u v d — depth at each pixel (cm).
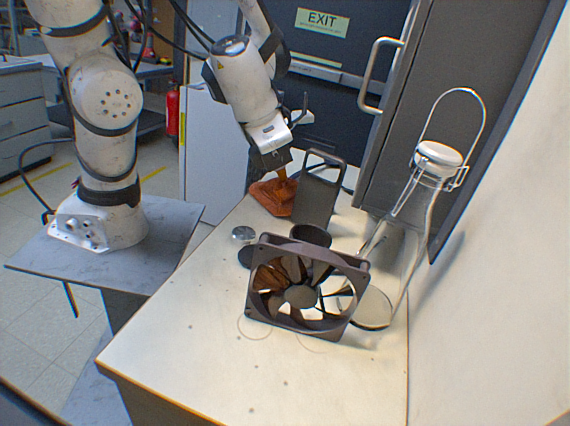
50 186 203.1
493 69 33.8
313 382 36.5
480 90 35.5
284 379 36.1
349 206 74.8
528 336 20.2
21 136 192.9
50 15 37.6
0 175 186.6
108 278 57.4
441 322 35.9
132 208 63.4
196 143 173.6
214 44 48.8
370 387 37.1
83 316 129.5
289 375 36.7
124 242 64.4
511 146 32.0
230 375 35.3
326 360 39.3
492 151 35.6
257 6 50.8
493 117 36.5
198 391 33.0
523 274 23.4
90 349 118.0
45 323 122.0
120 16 231.1
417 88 37.8
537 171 25.6
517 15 30.1
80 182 58.5
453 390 27.4
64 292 137.2
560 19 26.3
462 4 31.6
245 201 67.7
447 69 35.6
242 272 49.8
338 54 178.0
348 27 168.8
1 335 112.0
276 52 56.3
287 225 63.2
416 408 33.5
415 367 38.5
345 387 36.6
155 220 74.8
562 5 25.8
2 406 18.5
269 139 52.9
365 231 66.9
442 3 32.2
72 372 108.5
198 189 189.9
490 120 36.8
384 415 34.2
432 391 31.5
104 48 49.1
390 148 42.8
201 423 32.0
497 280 27.0
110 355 34.1
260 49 54.5
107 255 62.1
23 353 108.9
